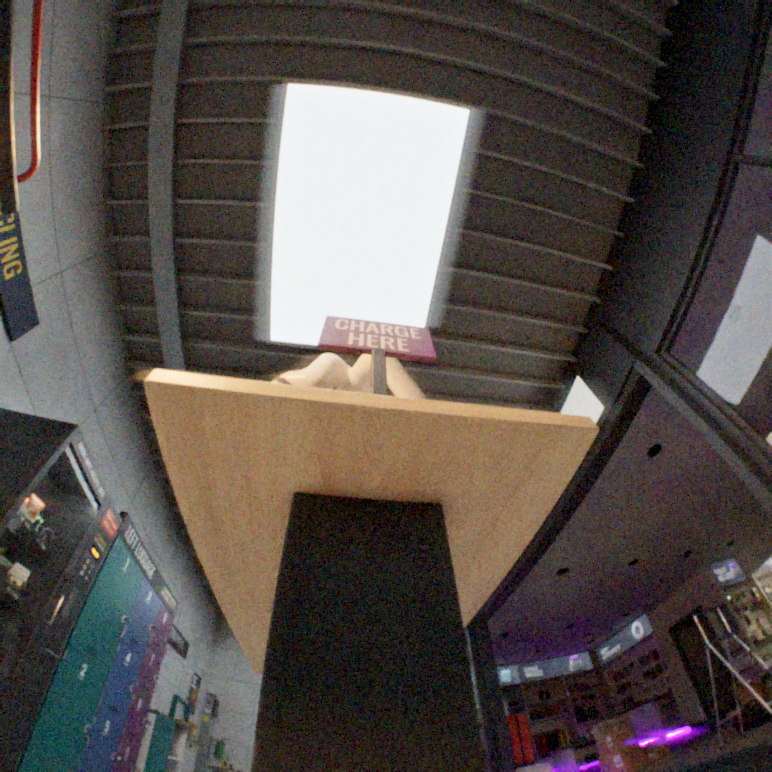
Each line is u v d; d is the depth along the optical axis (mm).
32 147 337
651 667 5311
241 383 432
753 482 1230
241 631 818
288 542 431
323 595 379
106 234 2334
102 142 1941
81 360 2293
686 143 1763
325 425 445
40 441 1371
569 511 3069
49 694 1048
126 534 2141
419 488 513
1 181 307
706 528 4188
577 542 3844
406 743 250
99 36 1423
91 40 1377
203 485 497
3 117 264
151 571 2482
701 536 4306
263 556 602
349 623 355
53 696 1071
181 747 2499
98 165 1990
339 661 316
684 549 4447
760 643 3639
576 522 3604
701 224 1744
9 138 287
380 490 512
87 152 1823
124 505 3015
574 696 6209
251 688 5028
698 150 1671
